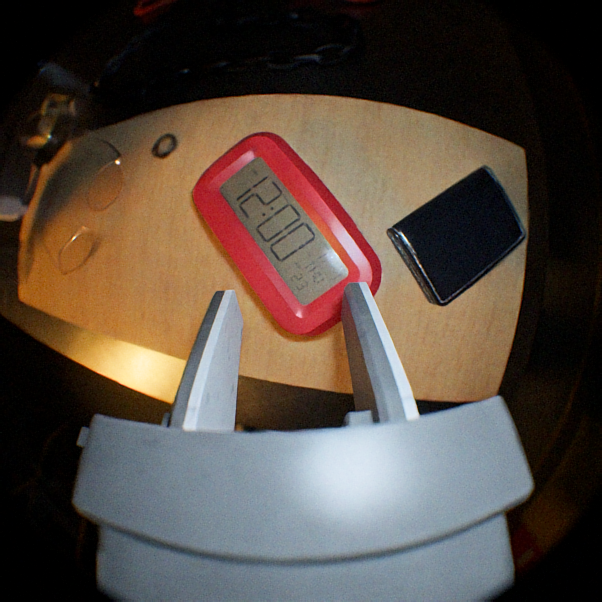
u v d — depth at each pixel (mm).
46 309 218
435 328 169
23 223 213
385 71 147
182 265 185
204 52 159
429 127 149
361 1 125
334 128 159
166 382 202
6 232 226
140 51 163
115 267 194
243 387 192
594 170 549
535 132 133
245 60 141
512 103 132
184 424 50
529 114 130
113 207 187
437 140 150
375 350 66
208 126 168
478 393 170
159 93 169
